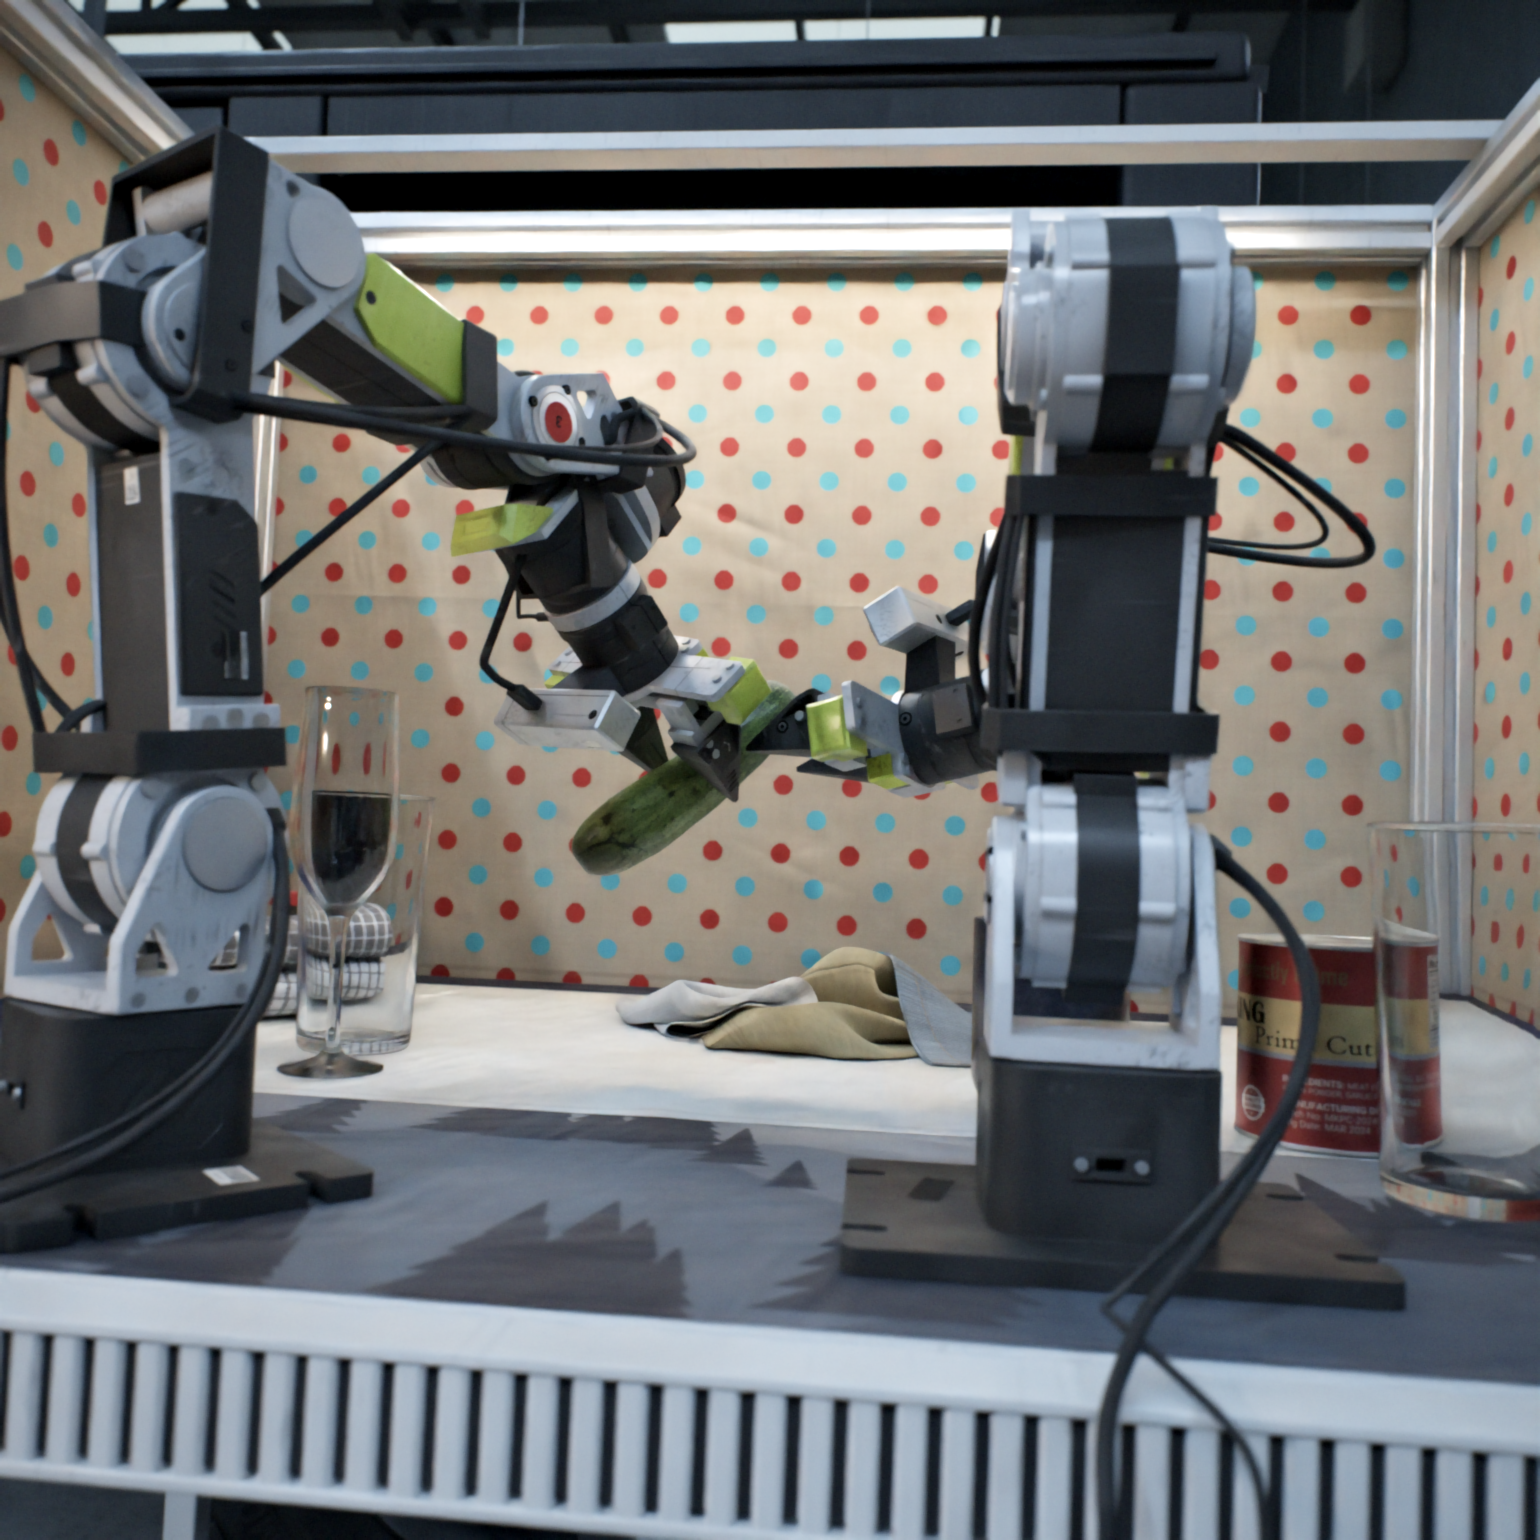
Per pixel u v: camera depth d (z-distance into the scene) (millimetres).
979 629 530
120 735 512
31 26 961
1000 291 1291
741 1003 961
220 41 10381
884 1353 384
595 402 714
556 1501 373
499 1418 370
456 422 639
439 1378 374
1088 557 485
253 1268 426
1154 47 1514
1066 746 490
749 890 1282
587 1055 863
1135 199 1496
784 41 1560
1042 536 486
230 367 524
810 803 1281
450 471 707
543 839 1304
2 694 1012
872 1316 405
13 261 1008
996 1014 478
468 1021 996
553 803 1306
